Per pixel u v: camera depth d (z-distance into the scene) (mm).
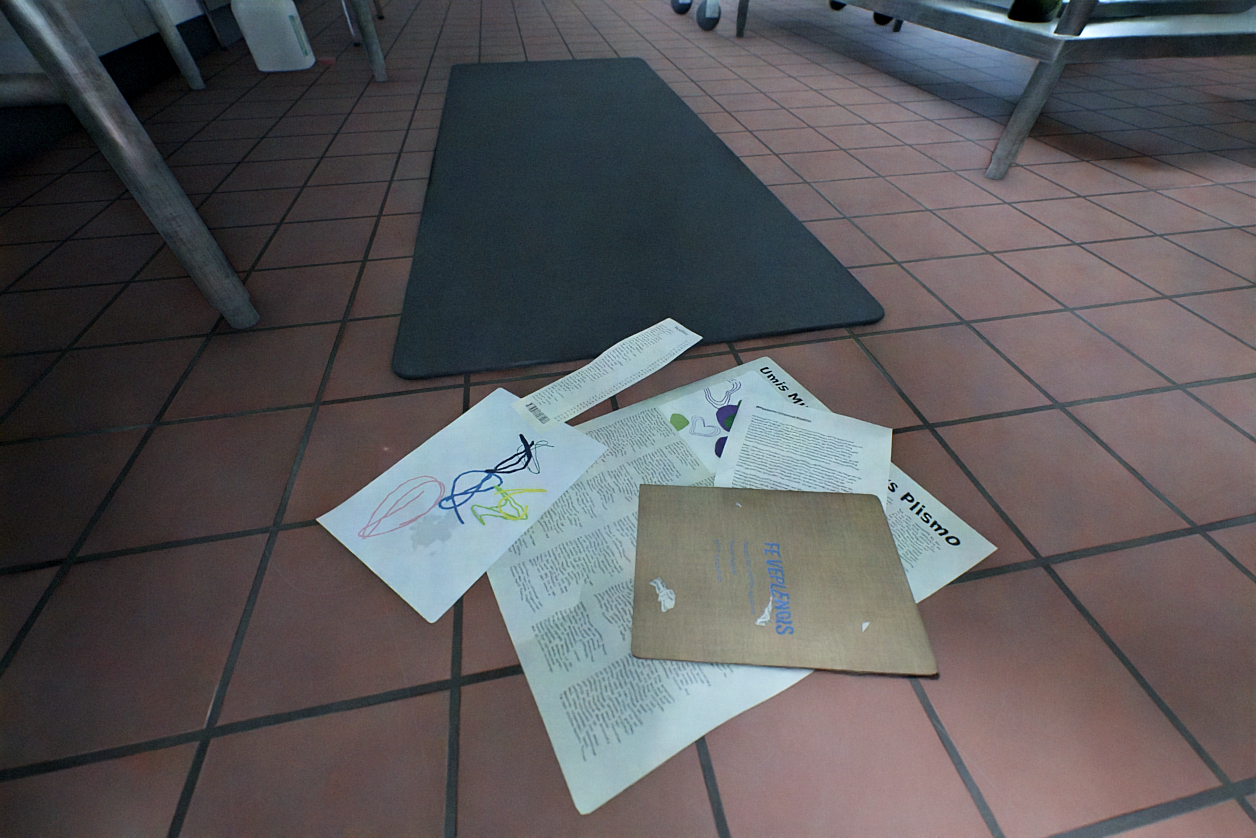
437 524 420
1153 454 478
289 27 1448
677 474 458
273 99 1297
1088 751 311
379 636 357
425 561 397
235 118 1185
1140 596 380
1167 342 599
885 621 361
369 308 641
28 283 679
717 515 422
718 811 289
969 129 1153
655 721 320
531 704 327
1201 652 352
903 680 338
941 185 926
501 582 385
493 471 458
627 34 1938
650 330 595
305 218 819
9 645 352
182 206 510
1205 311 645
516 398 526
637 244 744
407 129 1135
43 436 487
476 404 520
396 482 450
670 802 292
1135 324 624
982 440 489
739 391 535
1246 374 559
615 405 521
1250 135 1133
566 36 1904
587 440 485
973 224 815
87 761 305
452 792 295
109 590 380
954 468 465
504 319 610
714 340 587
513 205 836
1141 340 602
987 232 796
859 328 616
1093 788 298
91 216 821
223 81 1420
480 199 852
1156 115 1235
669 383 545
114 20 1279
